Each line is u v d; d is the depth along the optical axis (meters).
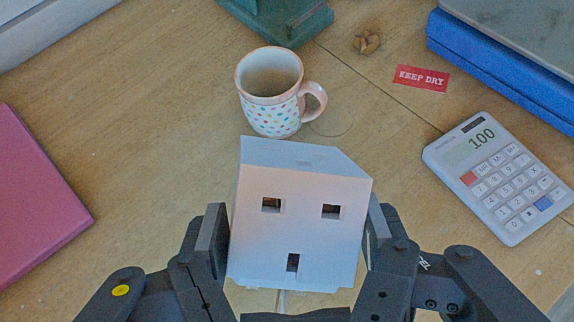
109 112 0.654
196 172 0.590
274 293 0.503
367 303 0.121
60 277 0.538
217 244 0.169
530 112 0.583
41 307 0.523
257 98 0.521
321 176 0.166
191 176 0.588
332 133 0.598
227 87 0.655
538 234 0.506
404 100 0.612
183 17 0.736
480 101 0.599
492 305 0.124
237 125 0.620
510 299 0.125
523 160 0.531
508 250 0.500
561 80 0.523
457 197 0.537
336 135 0.596
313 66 0.658
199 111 0.638
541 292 0.476
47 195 0.578
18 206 0.575
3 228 0.561
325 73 0.649
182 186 0.582
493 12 0.559
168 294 0.148
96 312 0.133
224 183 0.578
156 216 0.565
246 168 0.162
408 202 0.540
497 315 0.120
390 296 0.123
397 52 0.654
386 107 0.610
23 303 0.527
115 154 0.617
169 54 0.698
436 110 0.599
